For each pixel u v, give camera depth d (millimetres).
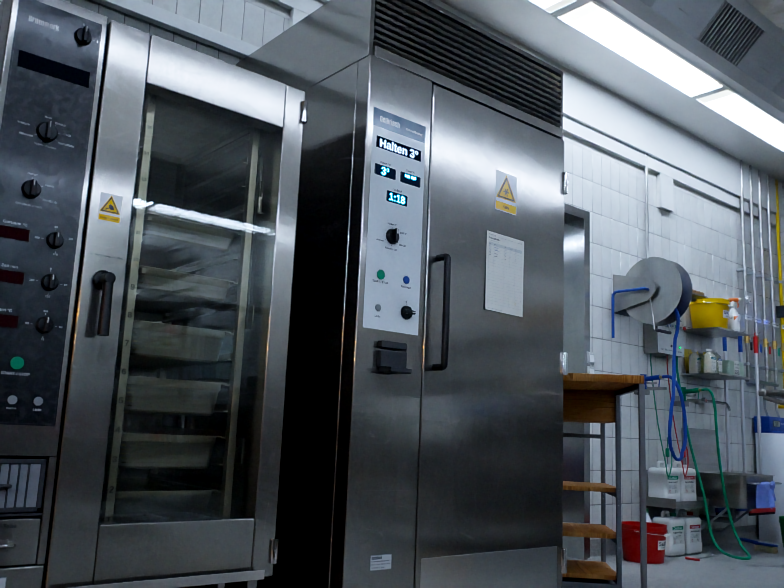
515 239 2971
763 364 6399
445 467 2611
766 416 6068
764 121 5593
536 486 2900
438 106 2776
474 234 2827
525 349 2943
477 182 2867
